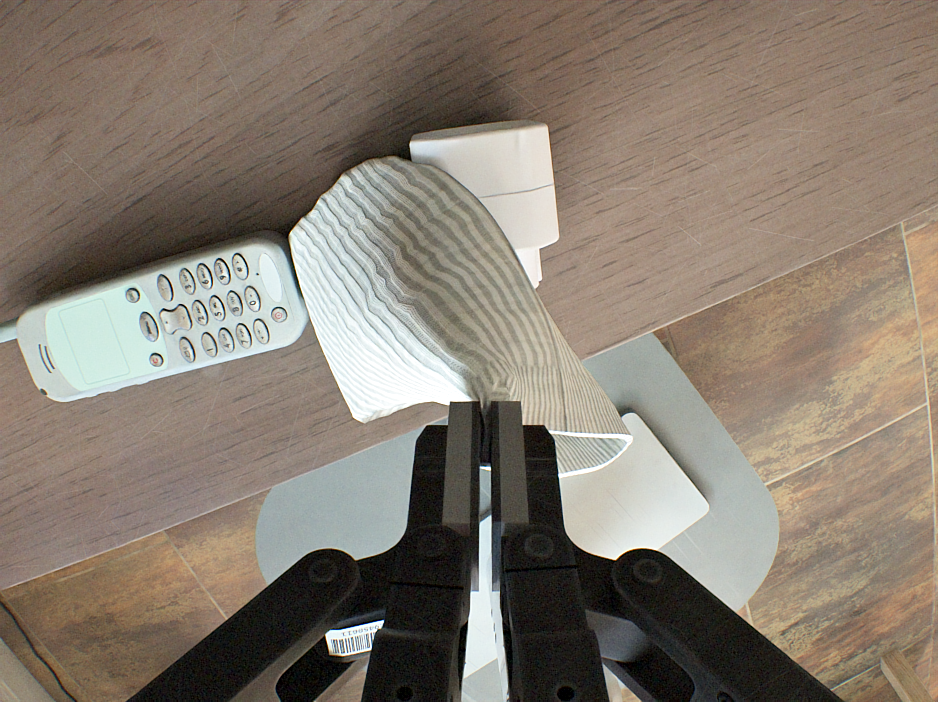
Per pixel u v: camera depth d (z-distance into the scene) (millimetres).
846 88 284
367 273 214
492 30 270
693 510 675
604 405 207
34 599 1036
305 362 312
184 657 101
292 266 283
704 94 283
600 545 681
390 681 94
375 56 270
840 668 1210
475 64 274
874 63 280
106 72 263
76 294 271
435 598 112
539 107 281
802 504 1057
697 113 285
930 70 281
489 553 676
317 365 313
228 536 1008
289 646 104
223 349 283
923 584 1155
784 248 308
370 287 209
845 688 1236
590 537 677
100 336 278
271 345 284
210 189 284
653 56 276
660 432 654
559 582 114
